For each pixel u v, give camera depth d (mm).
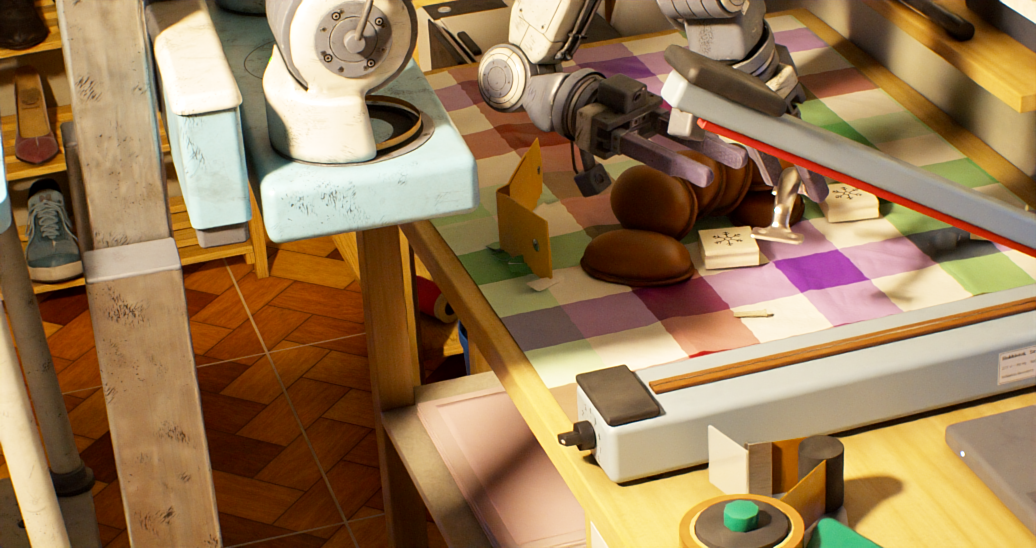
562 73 2060
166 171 4280
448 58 2914
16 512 2251
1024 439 1730
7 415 1740
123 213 1815
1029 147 2222
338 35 1667
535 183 2211
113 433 1837
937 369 1789
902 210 2164
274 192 1681
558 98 2052
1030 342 1808
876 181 1727
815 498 1663
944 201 1756
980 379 1808
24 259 2169
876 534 1662
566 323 1995
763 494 1706
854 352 1797
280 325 3933
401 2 1677
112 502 3429
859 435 1793
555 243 2144
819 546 1582
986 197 1780
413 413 2687
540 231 2050
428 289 3519
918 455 1759
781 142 1685
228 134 1663
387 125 1776
